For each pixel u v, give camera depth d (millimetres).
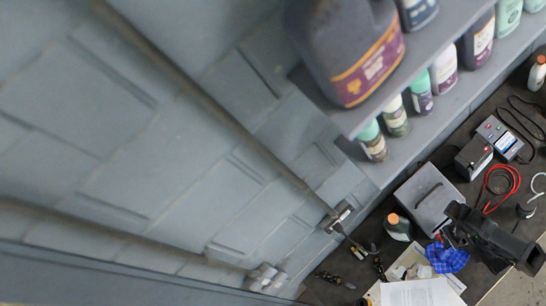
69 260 857
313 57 756
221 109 844
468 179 1851
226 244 1229
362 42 790
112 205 850
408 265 1825
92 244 878
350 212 1610
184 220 1030
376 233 1849
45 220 764
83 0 557
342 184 1499
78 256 869
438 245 1811
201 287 1280
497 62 1298
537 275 2720
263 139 1040
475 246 1824
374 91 929
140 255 1002
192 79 758
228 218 1152
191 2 690
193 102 822
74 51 618
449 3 972
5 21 538
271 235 1382
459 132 1914
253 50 840
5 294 807
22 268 796
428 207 1719
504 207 1860
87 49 627
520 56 1902
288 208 1343
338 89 852
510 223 1849
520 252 1443
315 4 692
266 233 1349
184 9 689
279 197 1263
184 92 795
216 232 1162
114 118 728
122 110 729
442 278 1814
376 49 836
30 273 816
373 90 923
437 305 1796
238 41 806
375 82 908
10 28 546
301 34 714
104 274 959
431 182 1734
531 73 1834
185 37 722
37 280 839
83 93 664
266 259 1468
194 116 846
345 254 1837
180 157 890
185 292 1243
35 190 713
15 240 752
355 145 1263
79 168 744
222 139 942
